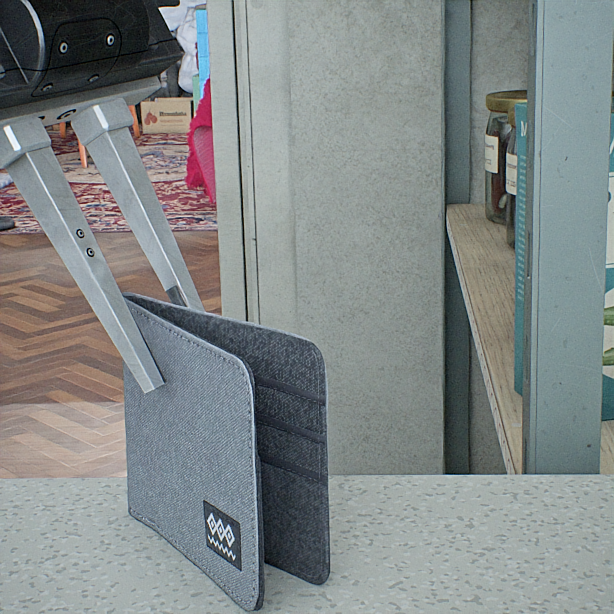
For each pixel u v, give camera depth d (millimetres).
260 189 1537
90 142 507
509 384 833
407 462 1530
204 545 481
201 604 463
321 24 1397
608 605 454
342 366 1502
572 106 544
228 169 1646
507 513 529
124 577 485
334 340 1494
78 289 4299
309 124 1427
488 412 1507
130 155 507
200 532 483
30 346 3685
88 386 3325
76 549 510
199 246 4874
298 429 462
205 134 5320
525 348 596
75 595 473
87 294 473
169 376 483
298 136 1432
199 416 466
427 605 458
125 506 548
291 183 1533
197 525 484
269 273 1564
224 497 459
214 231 5129
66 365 3502
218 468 459
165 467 502
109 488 567
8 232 5202
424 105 1415
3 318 3981
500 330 950
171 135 7846
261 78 1501
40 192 467
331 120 1425
